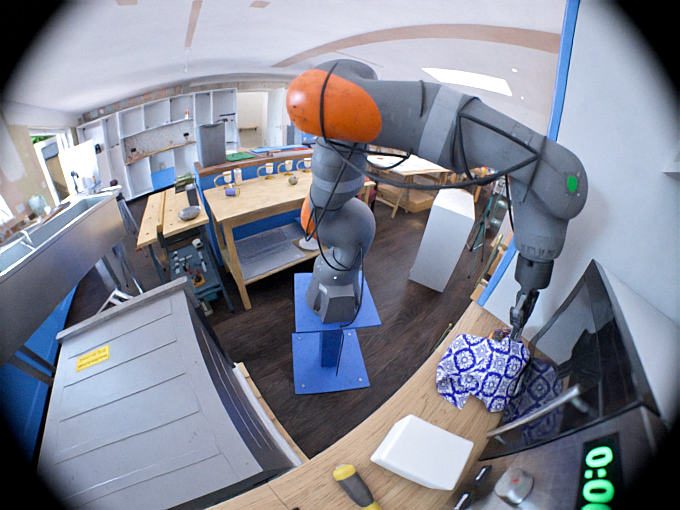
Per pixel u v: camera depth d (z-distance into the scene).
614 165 0.139
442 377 0.314
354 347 1.351
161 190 3.646
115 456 0.125
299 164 1.914
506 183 0.277
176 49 1.167
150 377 0.302
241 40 1.486
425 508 0.139
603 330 0.110
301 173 1.796
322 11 1.019
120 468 0.113
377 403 1.047
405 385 0.331
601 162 0.161
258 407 0.782
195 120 3.343
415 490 0.169
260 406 0.800
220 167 1.439
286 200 1.281
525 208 0.238
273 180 1.602
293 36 1.596
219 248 1.793
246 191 1.387
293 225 2.060
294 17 1.111
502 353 0.298
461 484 0.149
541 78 1.006
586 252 0.238
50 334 0.557
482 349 0.342
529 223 0.238
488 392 0.274
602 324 0.117
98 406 0.180
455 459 0.164
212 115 3.538
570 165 0.144
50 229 0.486
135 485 0.104
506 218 2.387
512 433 0.163
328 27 1.372
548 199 0.179
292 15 1.067
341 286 0.757
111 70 0.864
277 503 0.147
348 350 1.329
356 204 0.637
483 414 0.264
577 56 0.105
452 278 2.022
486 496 0.092
